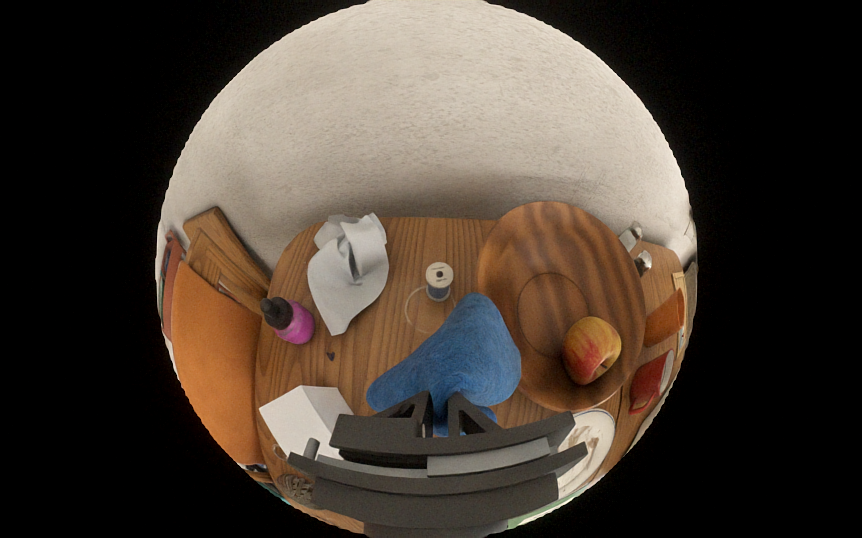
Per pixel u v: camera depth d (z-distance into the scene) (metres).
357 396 0.232
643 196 0.274
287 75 0.149
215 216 0.337
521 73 0.165
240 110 0.164
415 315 0.279
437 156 0.295
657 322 0.200
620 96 0.115
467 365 0.124
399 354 0.257
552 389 0.190
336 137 0.260
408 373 0.148
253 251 0.525
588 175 0.282
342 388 0.235
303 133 0.245
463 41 0.137
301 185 0.334
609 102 0.145
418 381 0.133
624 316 0.217
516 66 0.158
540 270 0.291
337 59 0.151
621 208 0.326
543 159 0.277
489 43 0.134
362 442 0.060
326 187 0.344
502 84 0.186
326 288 0.267
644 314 0.181
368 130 0.255
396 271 0.306
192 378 0.100
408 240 0.329
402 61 0.167
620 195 0.298
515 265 0.276
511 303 0.265
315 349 0.256
